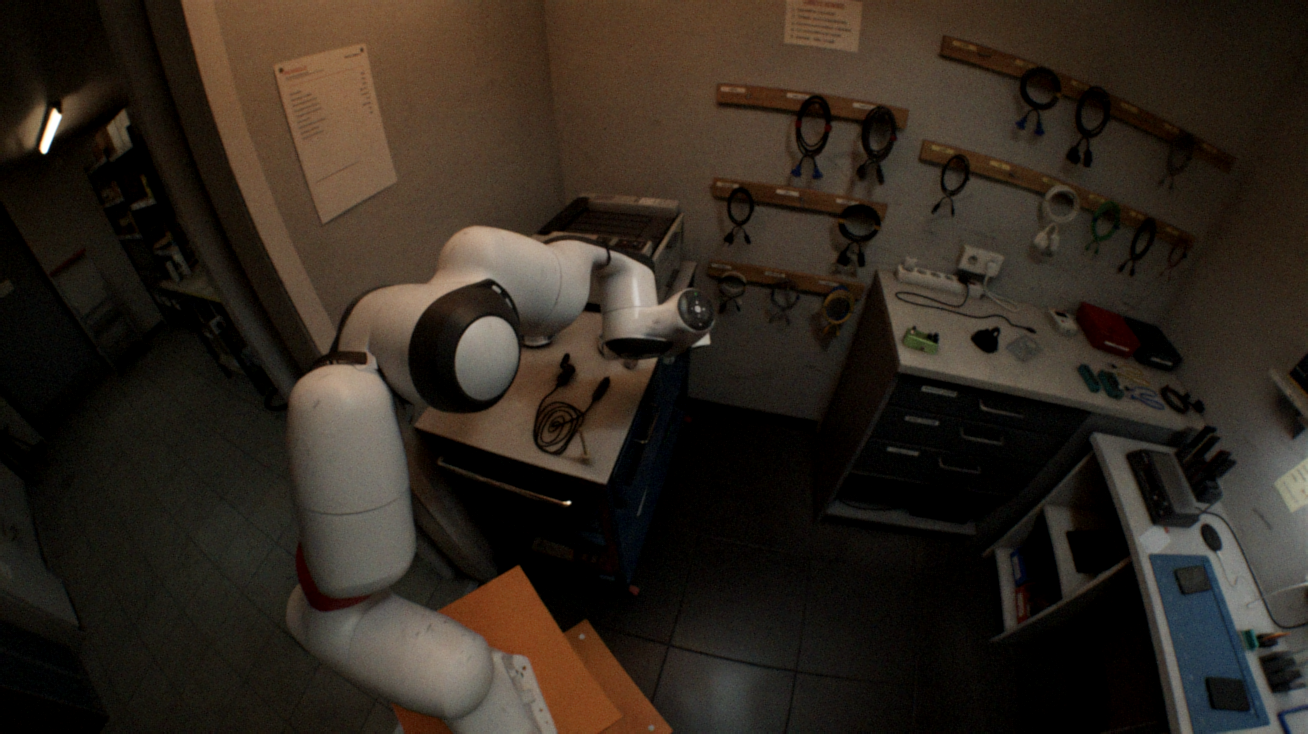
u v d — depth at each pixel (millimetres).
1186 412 771
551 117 1331
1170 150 643
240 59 394
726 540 1604
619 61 1174
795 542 1574
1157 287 936
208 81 356
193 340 2802
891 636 1247
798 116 1089
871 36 912
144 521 1477
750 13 976
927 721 992
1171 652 409
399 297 340
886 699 1083
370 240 769
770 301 1602
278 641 1198
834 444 1599
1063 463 1034
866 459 1298
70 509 1401
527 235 1367
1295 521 348
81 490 1529
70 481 1560
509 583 732
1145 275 941
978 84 876
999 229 1118
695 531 1640
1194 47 456
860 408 1332
